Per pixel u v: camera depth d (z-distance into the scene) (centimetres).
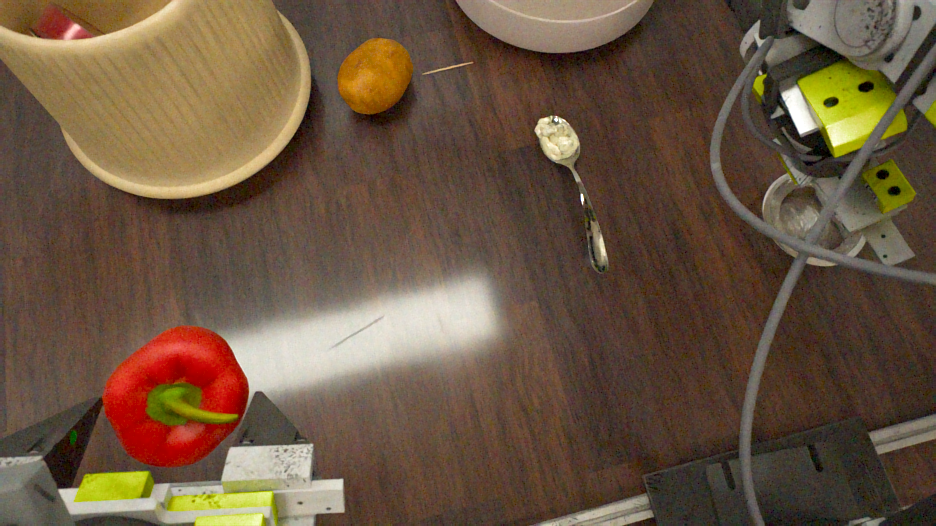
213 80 56.9
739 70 77.7
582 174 72.9
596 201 71.9
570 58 77.9
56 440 32.8
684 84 76.9
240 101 61.1
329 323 66.9
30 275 68.2
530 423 64.0
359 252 69.5
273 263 69.0
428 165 73.0
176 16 50.1
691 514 59.0
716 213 71.6
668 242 70.4
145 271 68.5
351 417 63.9
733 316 67.8
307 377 65.1
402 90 72.1
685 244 70.3
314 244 69.7
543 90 76.4
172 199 71.2
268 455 31.9
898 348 66.9
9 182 71.6
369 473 62.2
